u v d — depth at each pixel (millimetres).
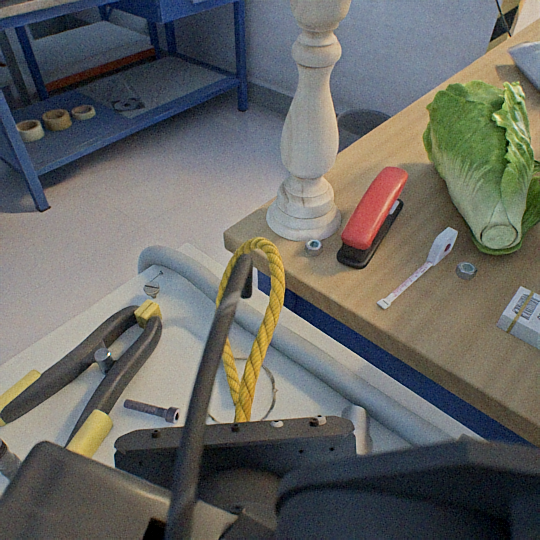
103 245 1713
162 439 209
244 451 214
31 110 2120
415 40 1787
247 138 2289
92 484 123
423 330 458
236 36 2236
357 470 83
